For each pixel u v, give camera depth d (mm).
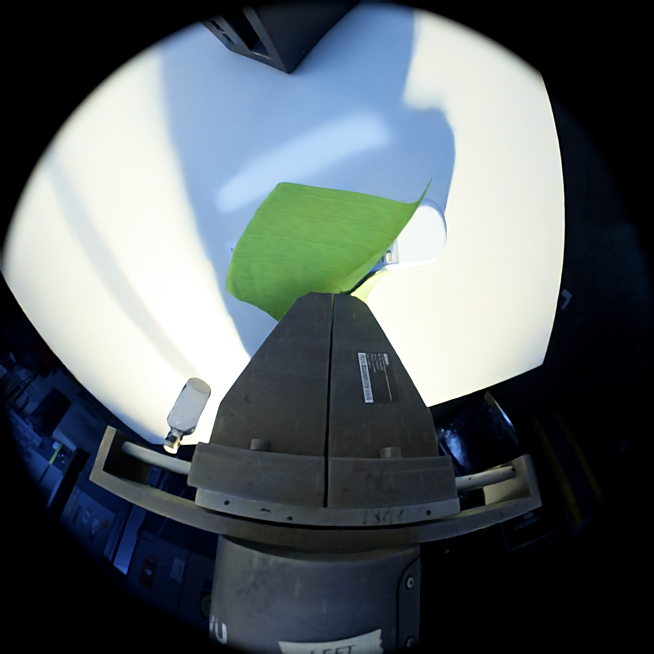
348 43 82
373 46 83
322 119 120
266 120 120
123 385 312
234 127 121
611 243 707
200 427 361
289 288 178
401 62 89
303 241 151
